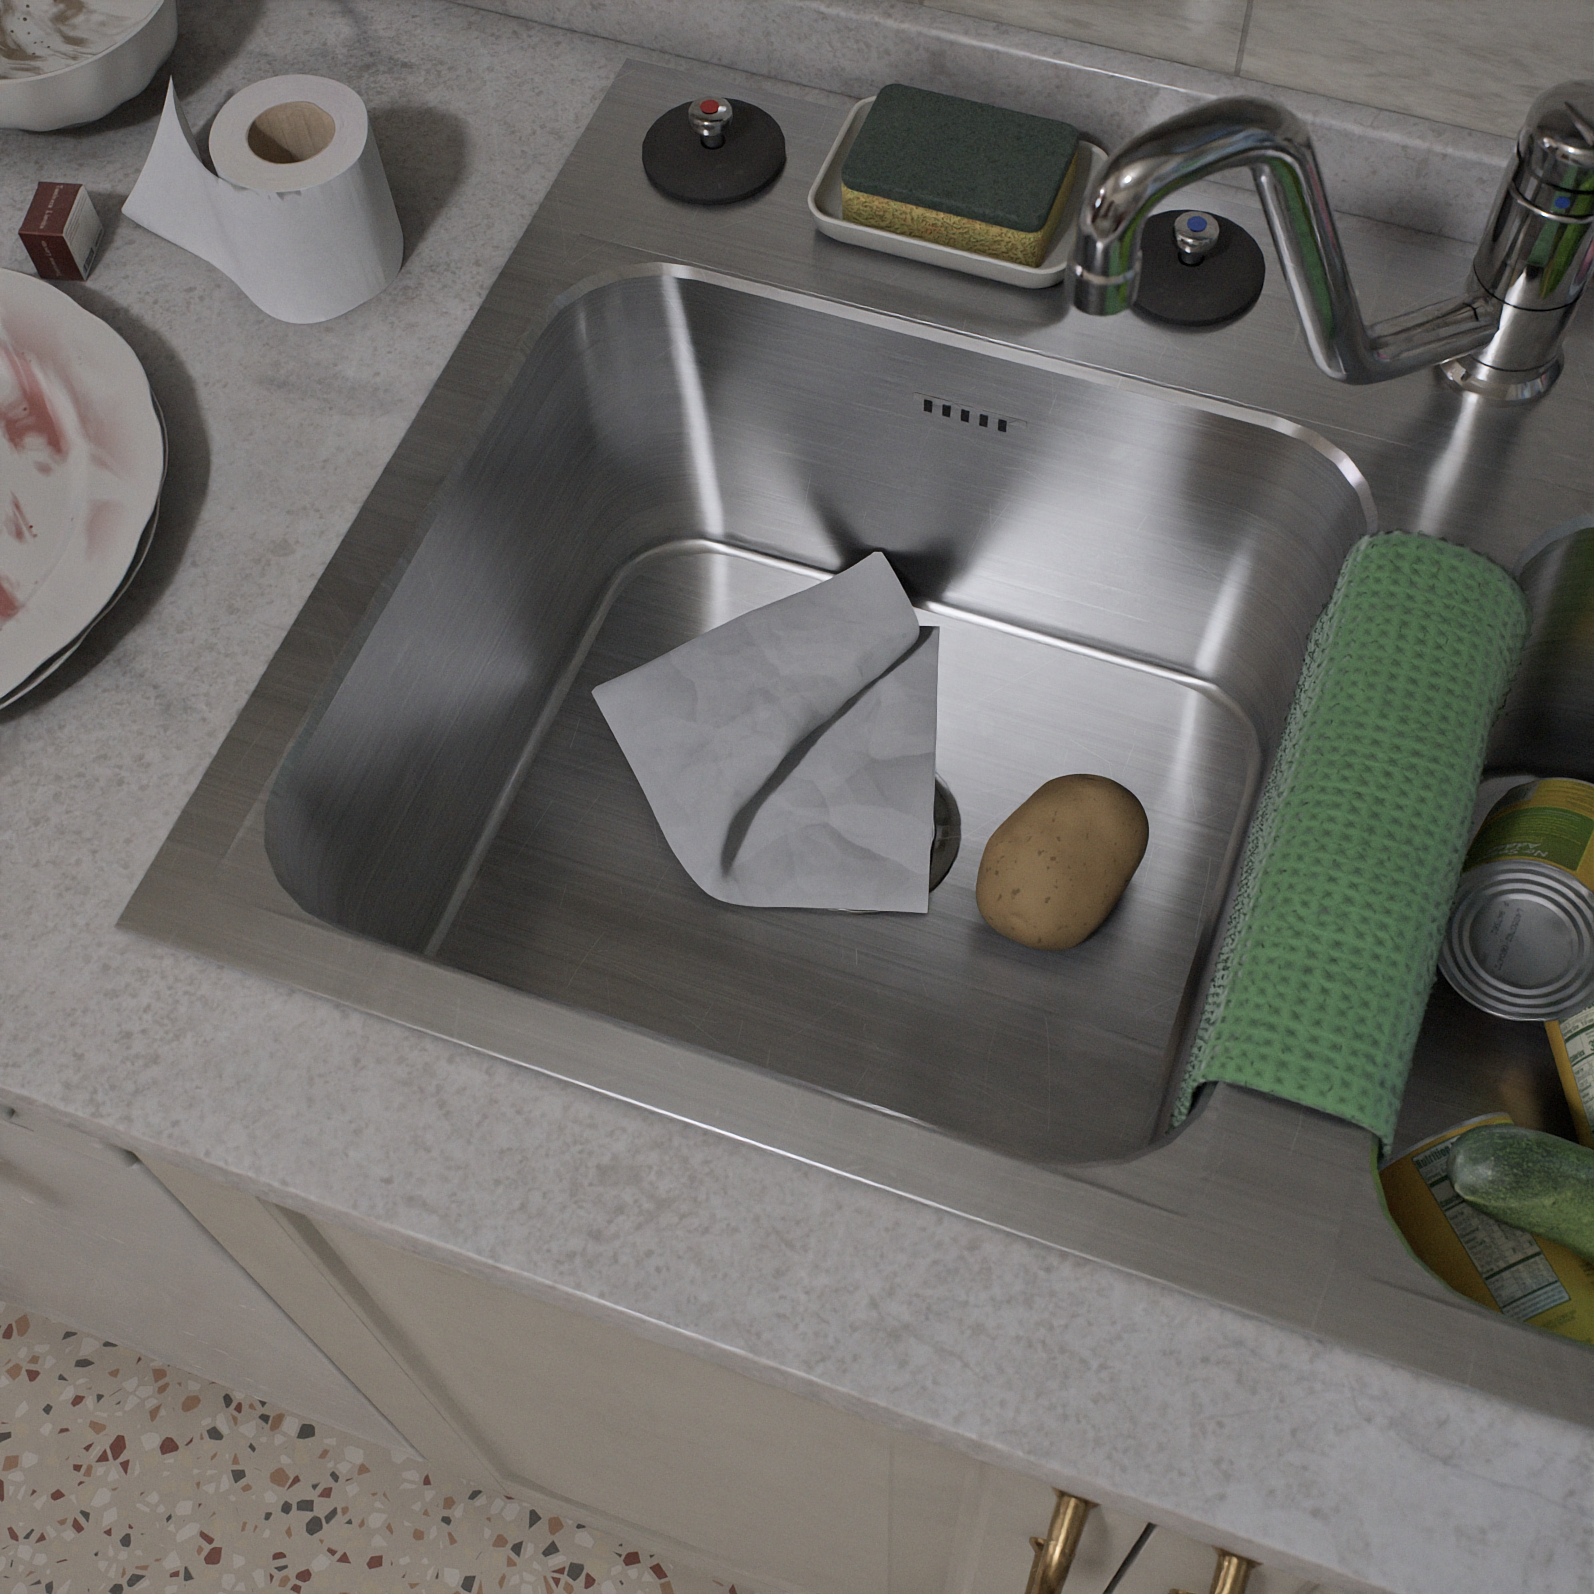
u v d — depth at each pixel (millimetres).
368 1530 1525
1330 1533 654
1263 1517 657
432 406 887
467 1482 1541
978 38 926
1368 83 894
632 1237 707
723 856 970
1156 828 991
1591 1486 659
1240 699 1019
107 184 964
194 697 821
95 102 938
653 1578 1504
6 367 889
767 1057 937
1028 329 901
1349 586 830
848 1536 1066
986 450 951
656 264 927
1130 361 890
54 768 806
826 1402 703
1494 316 837
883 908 969
